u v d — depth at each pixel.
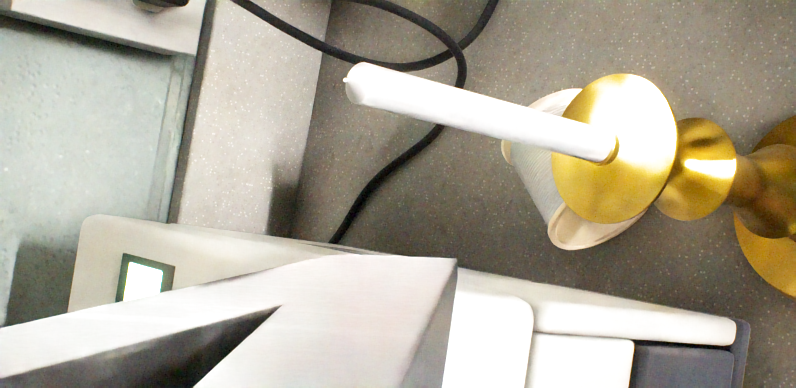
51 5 0.596
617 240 0.546
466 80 0.642
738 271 0.494
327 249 0.556
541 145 0.333
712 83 0.517
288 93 0.736
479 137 0.628
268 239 0.570
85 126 0.660
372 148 0.698
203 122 0.695
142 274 0.502
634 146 0.349
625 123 0.352
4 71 0.624
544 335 0.385
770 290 0.481
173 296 0.070
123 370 0.057
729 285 0.496
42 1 0.592
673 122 0.342
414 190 0.663
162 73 0.690
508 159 0.554
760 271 0.472
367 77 0.283
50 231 0.654
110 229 0.534
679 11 0.536
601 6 0.573
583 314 0.397
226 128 0.707
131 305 0.067
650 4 0.550
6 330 0.062
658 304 0.504
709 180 0.376
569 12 0.589
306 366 0.053
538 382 0.383
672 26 0.538
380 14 0.710
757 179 0.403
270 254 0.436
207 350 0.062
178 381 0.060
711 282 0.503
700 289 0.507
